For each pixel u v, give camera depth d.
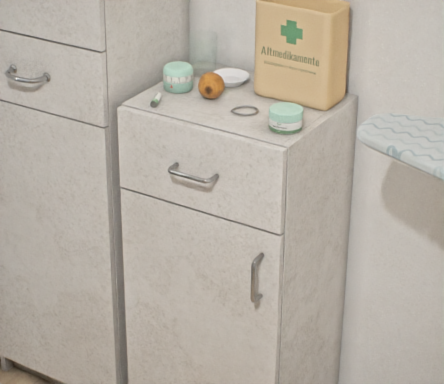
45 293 2.640
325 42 2.192
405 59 2.249
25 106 2.434
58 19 2.273
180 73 2.323
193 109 2.268
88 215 2.453
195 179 2.192
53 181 2.471
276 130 2.160
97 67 2.267
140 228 2.382
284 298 2.274
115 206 2.435
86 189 2.424
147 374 2.557
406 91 2.277
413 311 2.487
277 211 2.163
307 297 2.379
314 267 2.370
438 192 2.331
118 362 2.614
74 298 2.590
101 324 2.575
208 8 2.462
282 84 2.290
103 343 2.598
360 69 2.315
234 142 2.153
